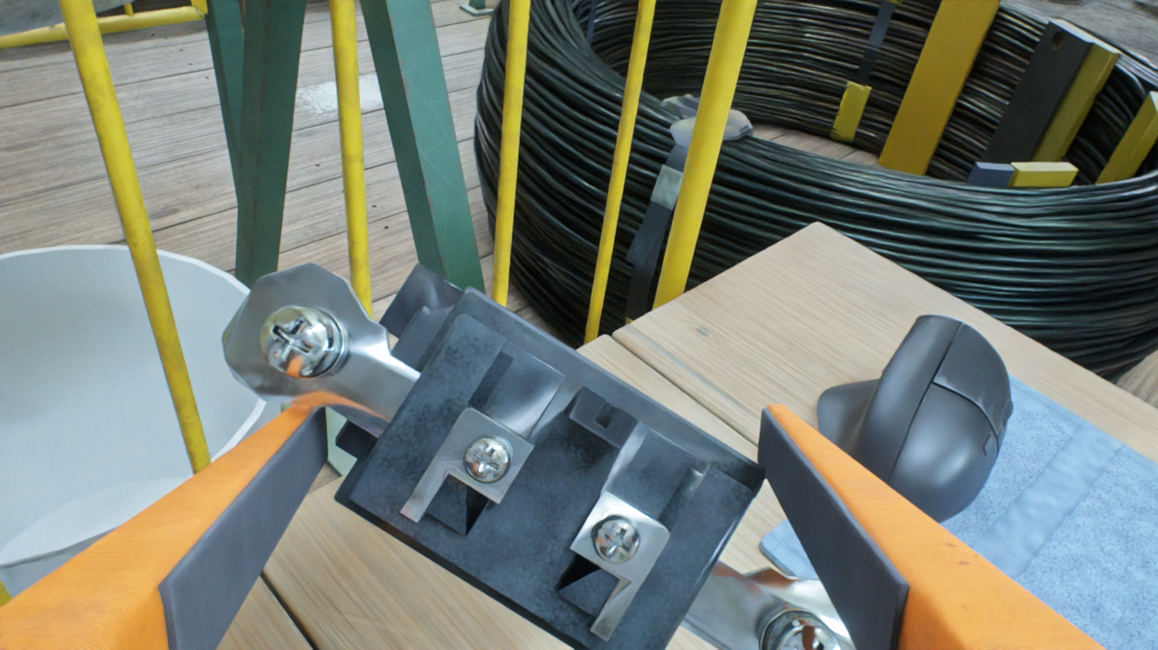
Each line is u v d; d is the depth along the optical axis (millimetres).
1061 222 1040
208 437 1032
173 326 286
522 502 138
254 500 117
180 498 110
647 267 1136
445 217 705
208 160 1711
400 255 1542
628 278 1187
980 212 1034
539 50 1260
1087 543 383
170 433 1034
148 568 92
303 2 788
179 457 1060
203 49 2122
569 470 139
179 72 2003
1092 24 3443
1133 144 1396
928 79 1948
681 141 1072
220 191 1627
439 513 136
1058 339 1103
